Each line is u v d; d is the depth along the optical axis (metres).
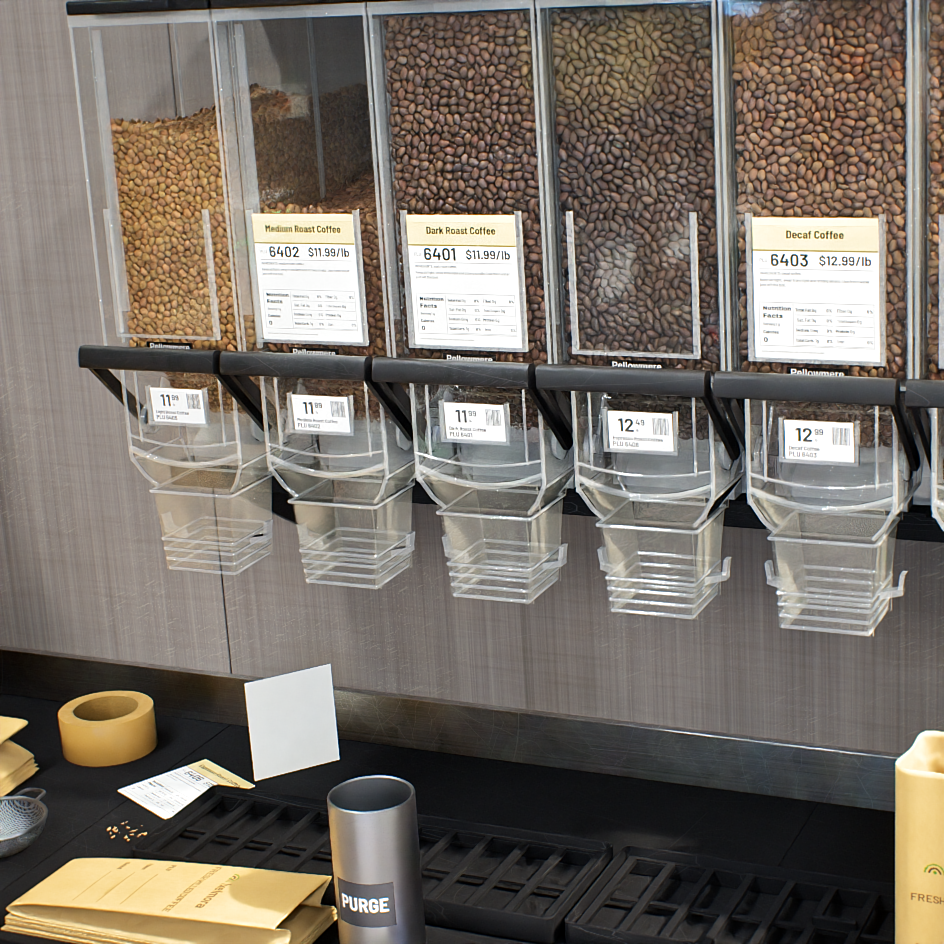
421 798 2.071
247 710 2.117
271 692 2.126
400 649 2.181
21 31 2.168
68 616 2.368
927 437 1.542
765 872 1.823
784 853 1.902
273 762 2.144
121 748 2.198
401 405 1.721
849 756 1.976
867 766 1.971
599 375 1.593
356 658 2.209
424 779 2.116
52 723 2.329
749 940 1.740
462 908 1.783
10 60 2.185
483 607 2.122
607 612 2.060
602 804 2.031
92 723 2.196
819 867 1.870
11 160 2.221
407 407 1.730
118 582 2.321
